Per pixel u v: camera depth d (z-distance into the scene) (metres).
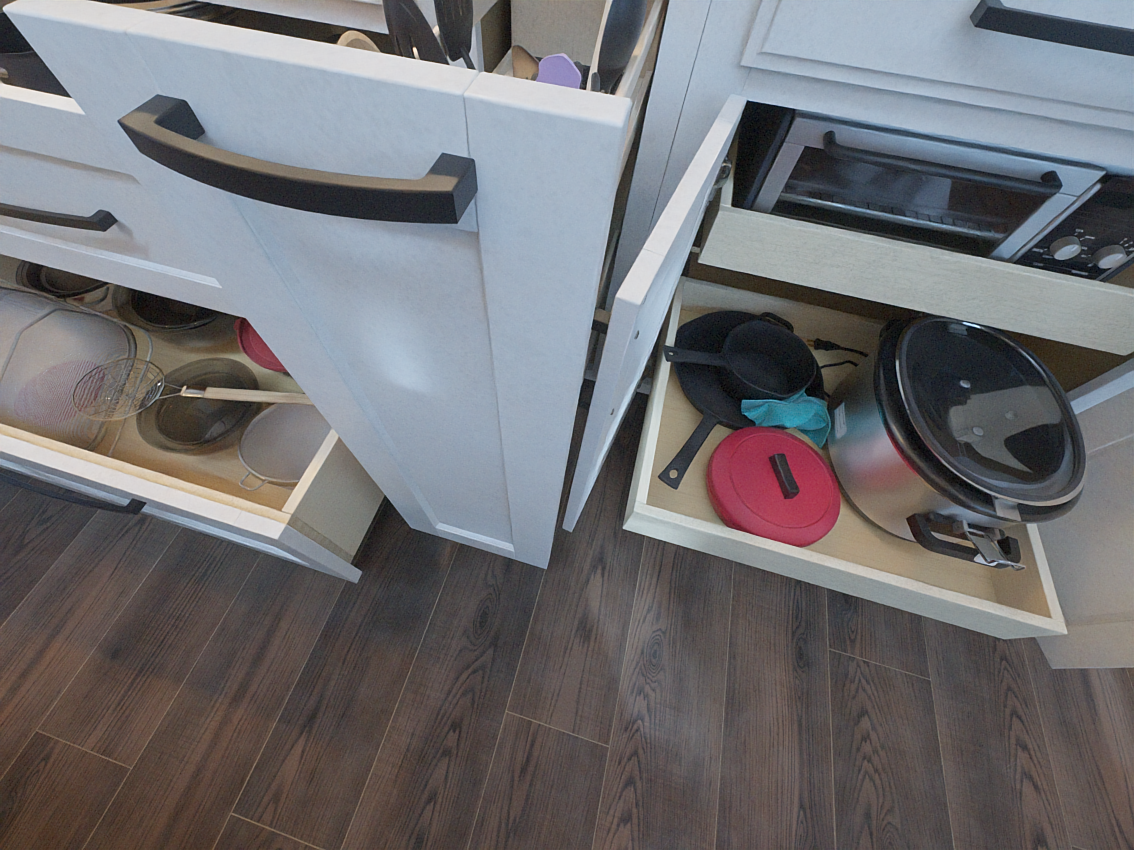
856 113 0.476
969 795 0.733
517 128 0.158
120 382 0.789
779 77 0.469
